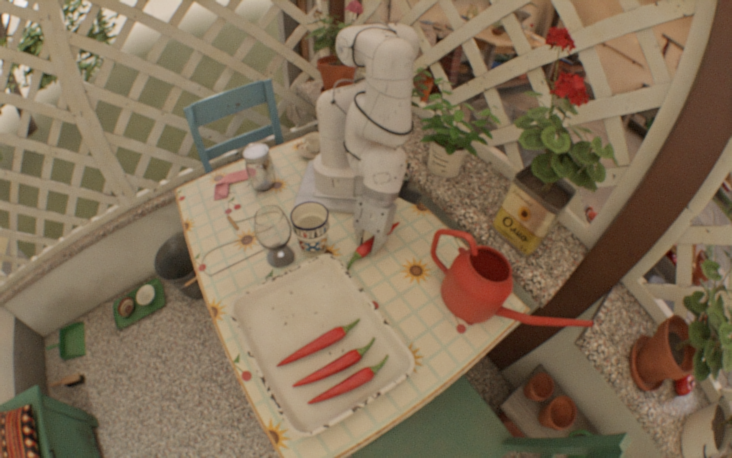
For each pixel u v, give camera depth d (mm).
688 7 181
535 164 514
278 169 913
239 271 672
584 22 3063
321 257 663
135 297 1375
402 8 870
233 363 534
